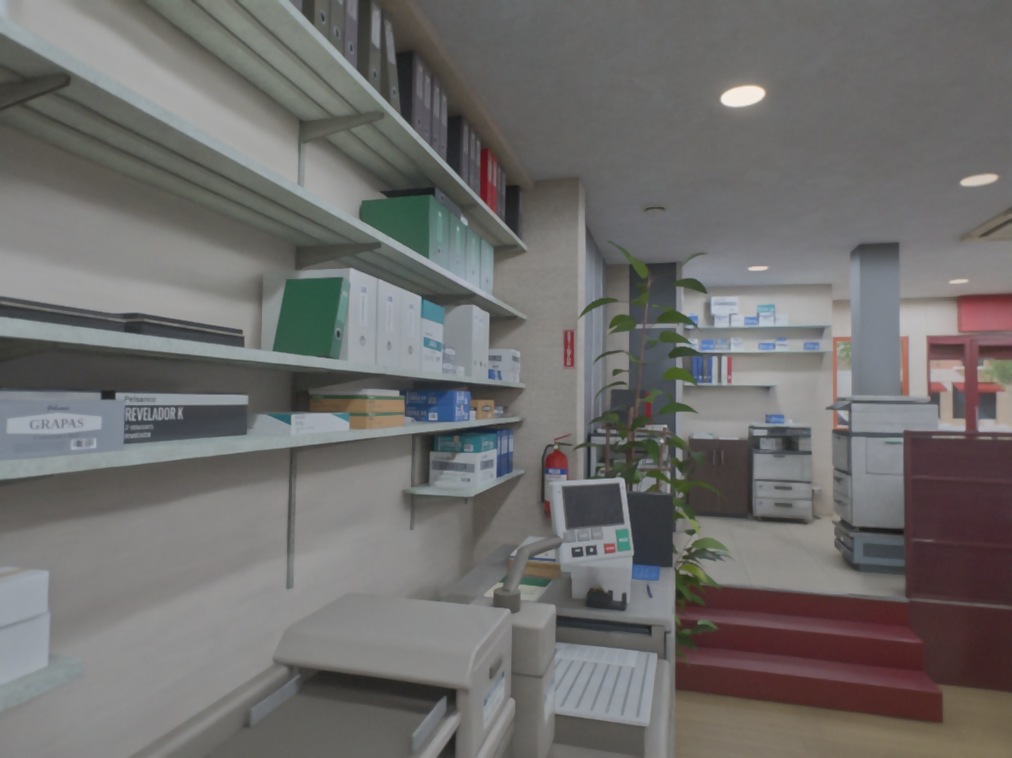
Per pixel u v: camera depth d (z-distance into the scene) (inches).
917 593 169.95
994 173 155.38
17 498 51.07
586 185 167.99
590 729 65.65
